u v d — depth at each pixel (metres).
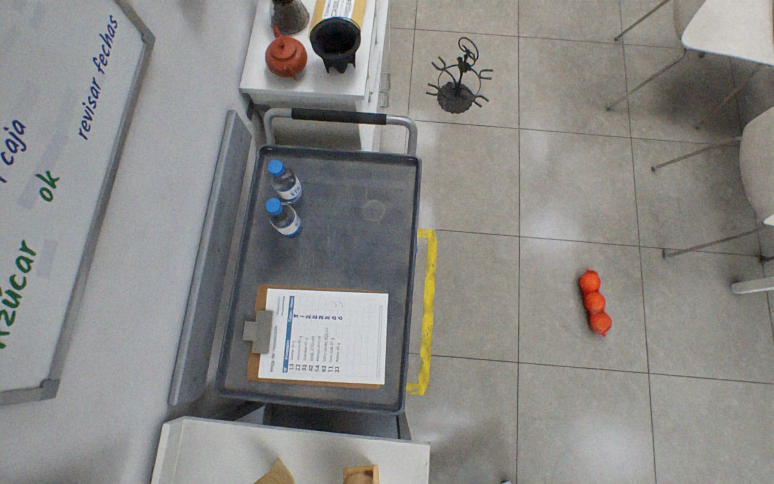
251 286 0.924
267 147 0.990
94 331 0.584
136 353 0.688
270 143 0.988
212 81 0.878
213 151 0.913
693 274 1.782
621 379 1.671
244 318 0.906
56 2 0.465
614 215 1.857
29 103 0.443
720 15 1.632
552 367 1.688
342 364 0.872
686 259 1.800
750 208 1.858
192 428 0.810
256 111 1.154
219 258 0.947
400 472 0.785
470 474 1.587
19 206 0.442
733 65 2.060
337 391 0.863
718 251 1.807
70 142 0.503
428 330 1.734
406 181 0.986
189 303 0.846
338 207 0.971
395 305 0.909
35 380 0.480
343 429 1.461
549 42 2.109
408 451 0.795
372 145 1.485
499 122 1.989
